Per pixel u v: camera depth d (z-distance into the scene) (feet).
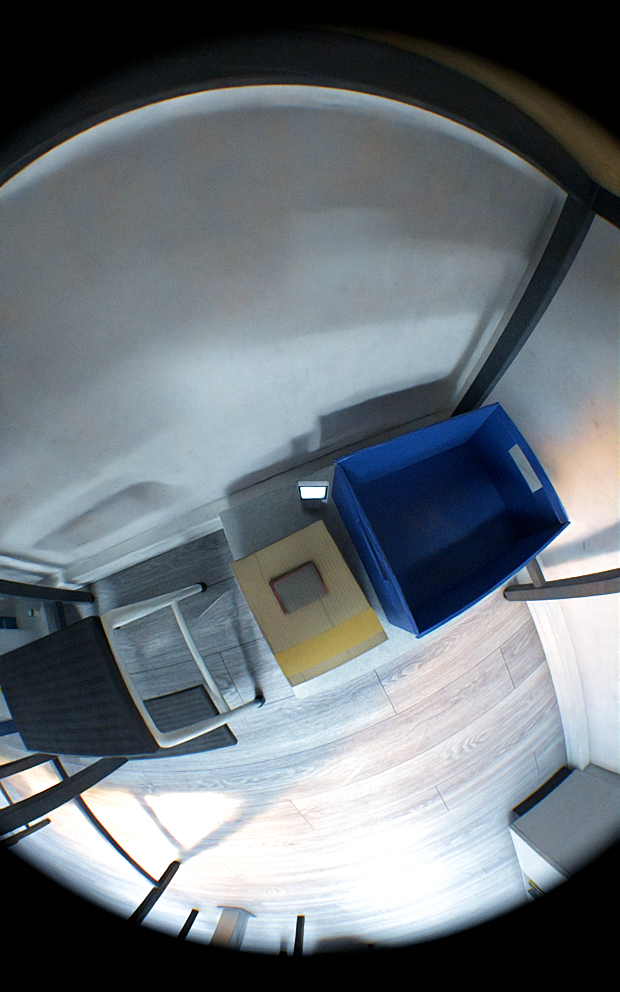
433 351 1.587
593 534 1.274
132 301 0.629
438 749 1.561
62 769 0.804
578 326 0.874
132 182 0.268
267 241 0.648
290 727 1.769
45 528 1.337
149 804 1.161
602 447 1.054
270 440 1.809
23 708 0.510
